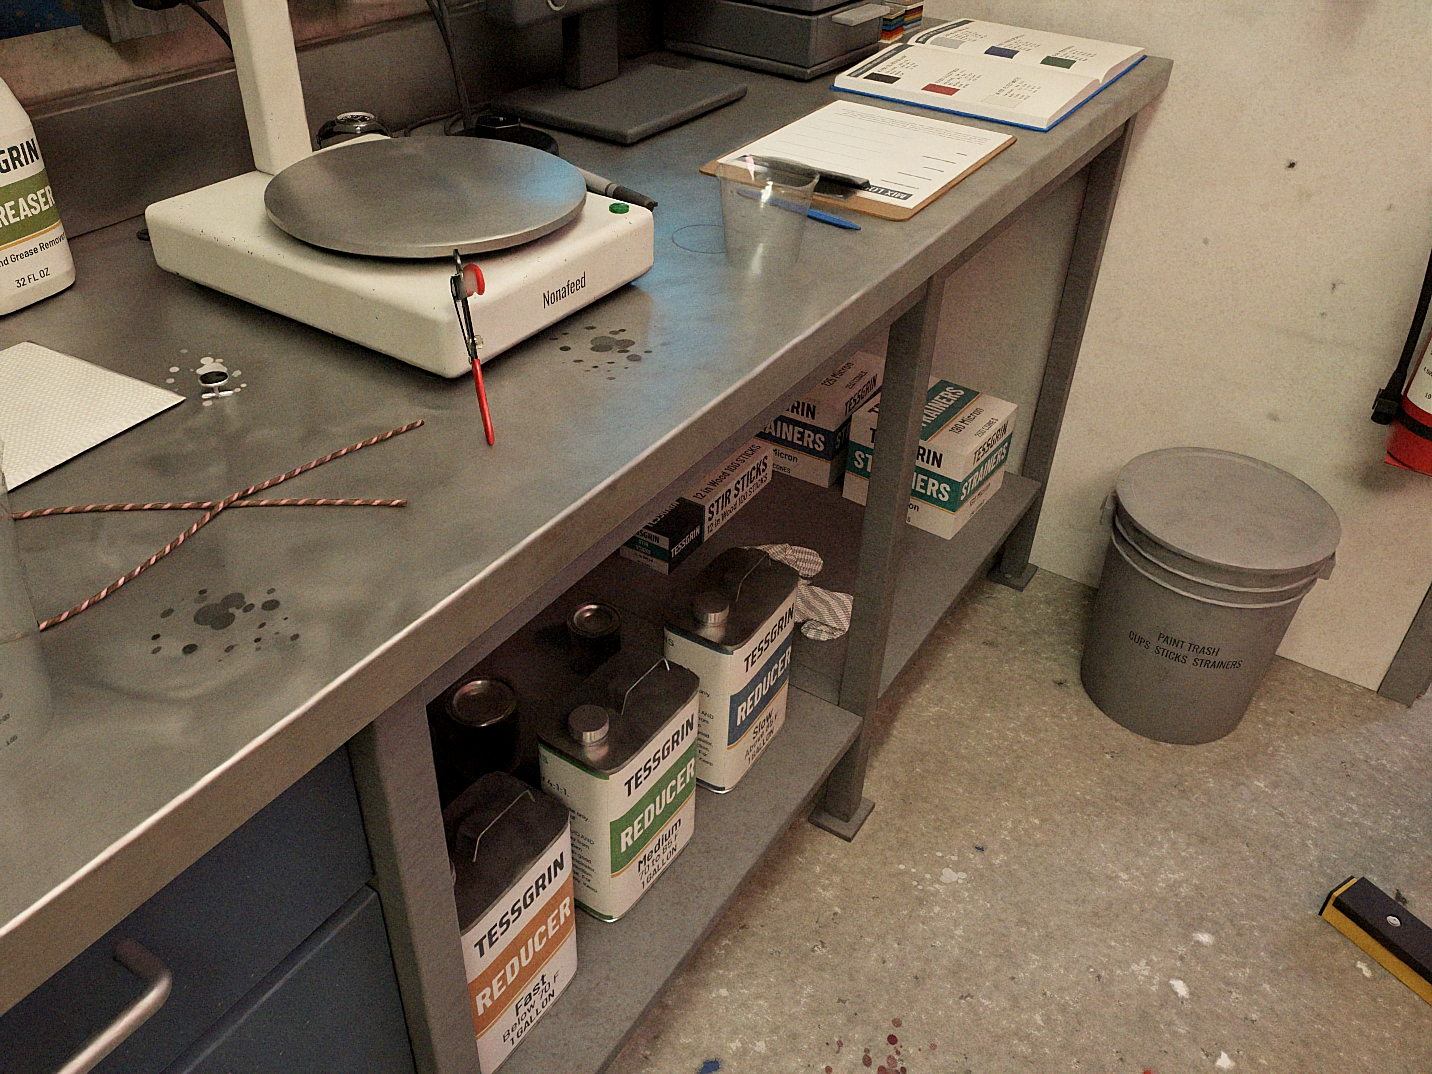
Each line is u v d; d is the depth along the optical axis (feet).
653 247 3.054
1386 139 5.128
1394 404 5.200
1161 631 5.650
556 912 3.653
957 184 3.844
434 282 2.573
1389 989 4.907
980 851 5.405
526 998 3.681
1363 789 5.820
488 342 2.606
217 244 2.767
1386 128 5.108
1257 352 5.866
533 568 2.200
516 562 2.144
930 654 6.505
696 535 5.913
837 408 6.192
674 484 2.822
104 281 2.975
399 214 2.677
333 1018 2.453
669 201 3.607
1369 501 5.928
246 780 1.730
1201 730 5.948
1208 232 5.714
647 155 3.951
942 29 5.374
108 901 1.580
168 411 2.474
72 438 2.331
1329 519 5.548
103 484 2.245
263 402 2.520
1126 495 5.643
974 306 6.576
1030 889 5.243
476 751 4.552
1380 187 5.229
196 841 1.684
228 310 2.871
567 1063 3.722
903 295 3.392
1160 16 5.368
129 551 2.080
